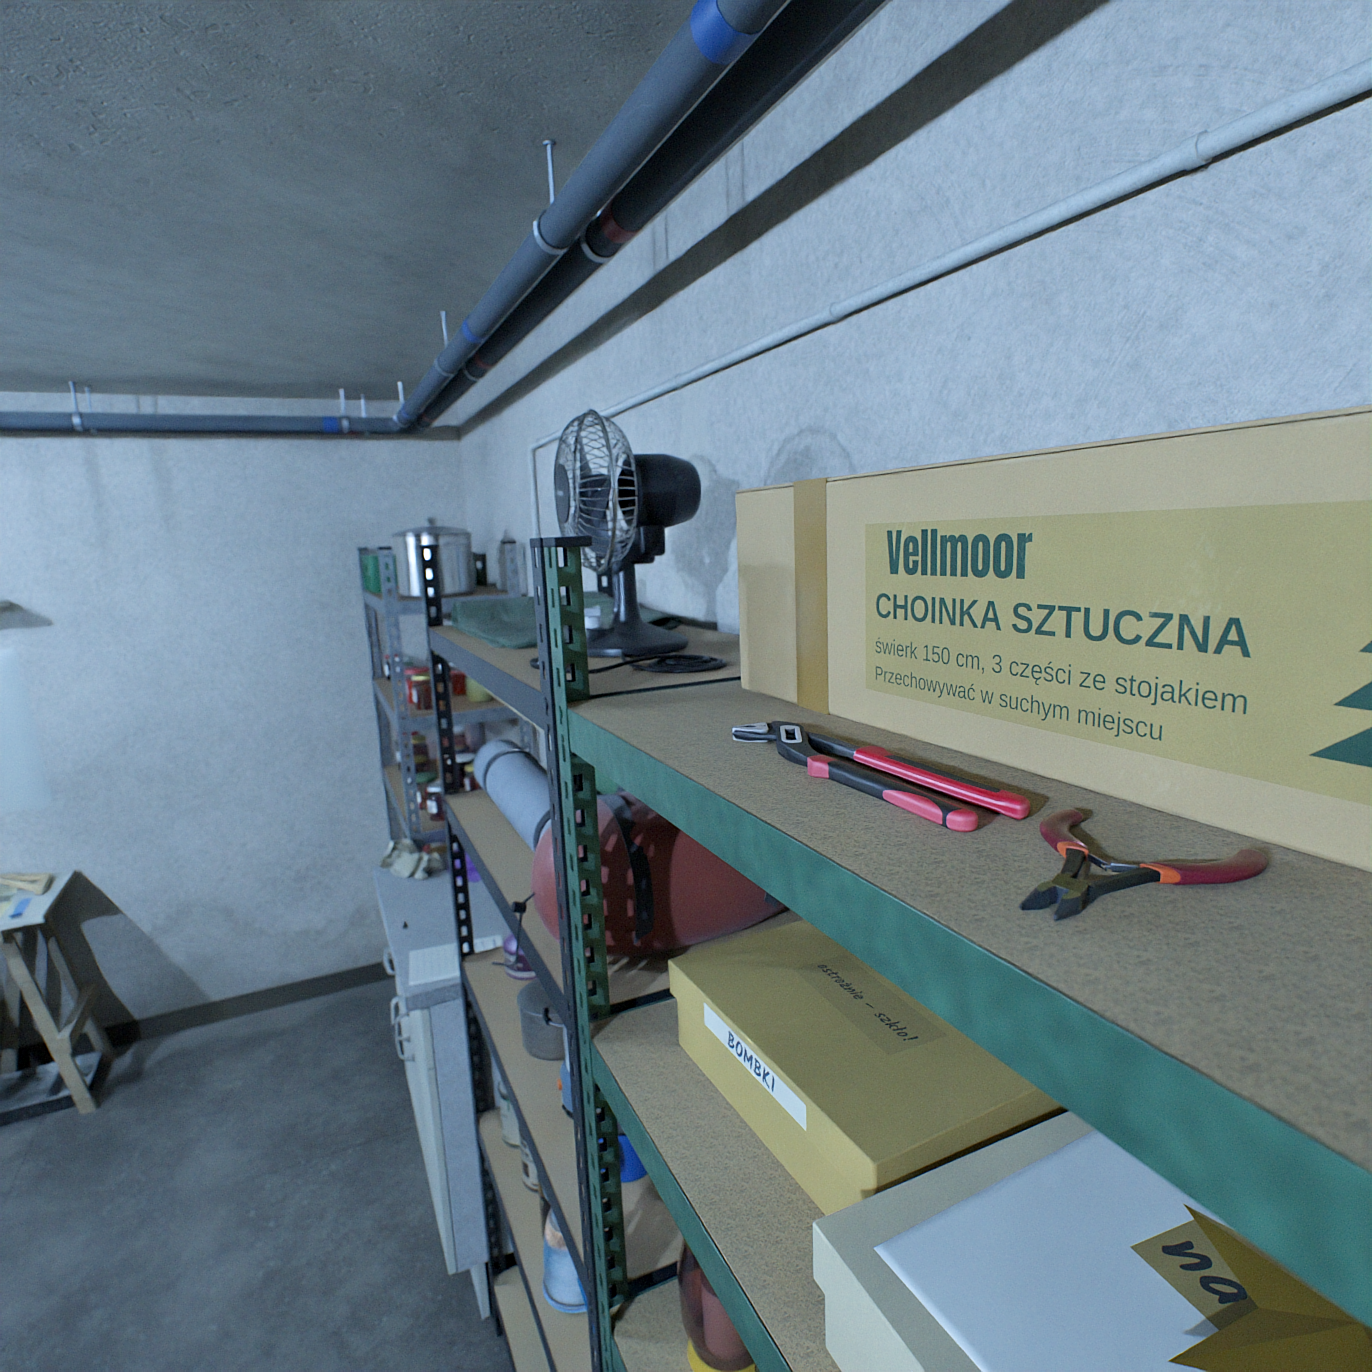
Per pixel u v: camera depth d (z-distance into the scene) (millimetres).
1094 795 477
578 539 763
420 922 2084
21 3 822
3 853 2850
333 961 3371
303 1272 2084
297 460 3056
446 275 1711
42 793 2870
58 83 963
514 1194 1599
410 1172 2401
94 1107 2728
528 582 2554
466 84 1002
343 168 1209
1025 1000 293
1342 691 360
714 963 810
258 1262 2119
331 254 1559
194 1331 1939
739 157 1185
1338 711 362
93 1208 2320
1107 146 677
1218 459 395
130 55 915
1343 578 354
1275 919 324
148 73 951
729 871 1007
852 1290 470
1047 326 749
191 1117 2678
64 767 2888
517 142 1154
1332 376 552
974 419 840
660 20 894
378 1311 1969
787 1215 621
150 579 2916
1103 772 473
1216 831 415
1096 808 455
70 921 2962
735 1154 684
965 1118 585
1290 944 305
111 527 2846
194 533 2952
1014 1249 481
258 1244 2175
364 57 938
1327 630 362
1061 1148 556
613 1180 923
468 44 922
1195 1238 483
